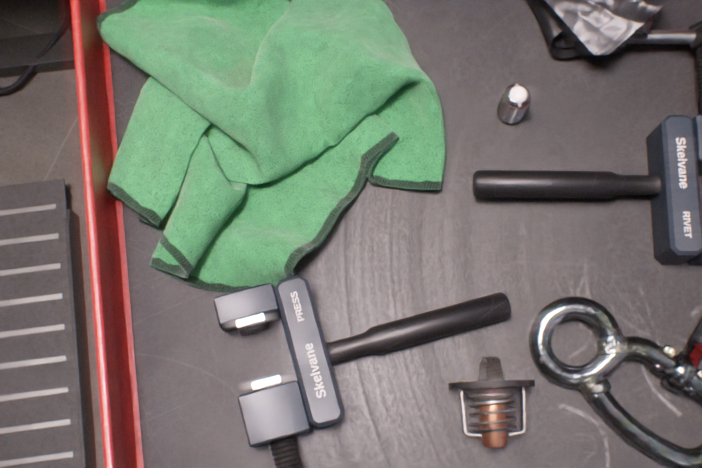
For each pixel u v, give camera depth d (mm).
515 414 491
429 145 509
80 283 1357
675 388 477
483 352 498
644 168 521
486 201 516
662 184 496
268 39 505
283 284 474
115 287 485
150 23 520
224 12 534
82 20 489
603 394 480
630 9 500
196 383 493
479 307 486
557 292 505
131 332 499
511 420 459
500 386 449
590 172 500
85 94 476
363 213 514
